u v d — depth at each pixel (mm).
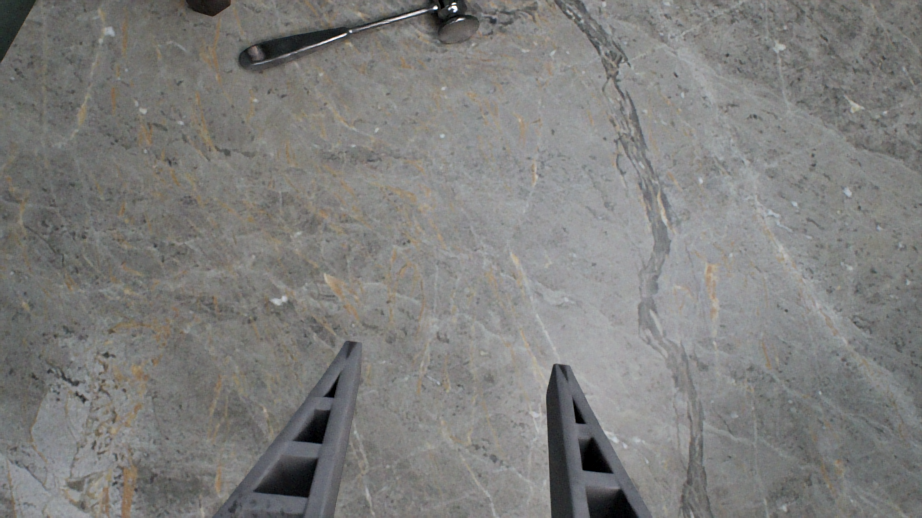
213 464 588
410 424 600
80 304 591
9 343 585
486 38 627
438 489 597
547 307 613
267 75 613
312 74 616
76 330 589
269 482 144
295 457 146
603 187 624
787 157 636
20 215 593
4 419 581
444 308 608
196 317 595
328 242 606
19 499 577
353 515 592
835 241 633
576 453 155
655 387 614
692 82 635
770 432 617
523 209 618
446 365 605
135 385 589
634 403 612
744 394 618
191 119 607
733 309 623
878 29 649
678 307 620
